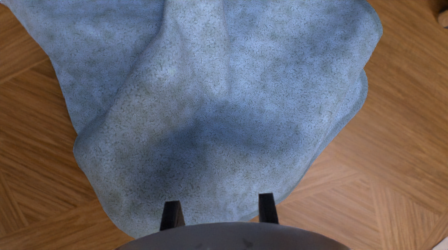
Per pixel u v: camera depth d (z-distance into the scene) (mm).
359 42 157
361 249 219
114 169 137
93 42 155
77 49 157
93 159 138
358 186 205
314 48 165
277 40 169
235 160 161
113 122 132
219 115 170
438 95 187
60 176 203
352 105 186
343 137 195
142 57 133
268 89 176
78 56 160
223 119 170
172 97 143
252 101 177
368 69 183
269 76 175
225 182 166
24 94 186
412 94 187
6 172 201
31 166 200
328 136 193
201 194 154
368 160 200
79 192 206
